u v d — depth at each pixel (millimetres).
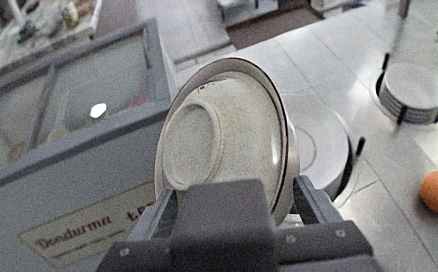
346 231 98
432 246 407
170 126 209
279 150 180
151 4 3652
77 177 815
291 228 106
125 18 2267
